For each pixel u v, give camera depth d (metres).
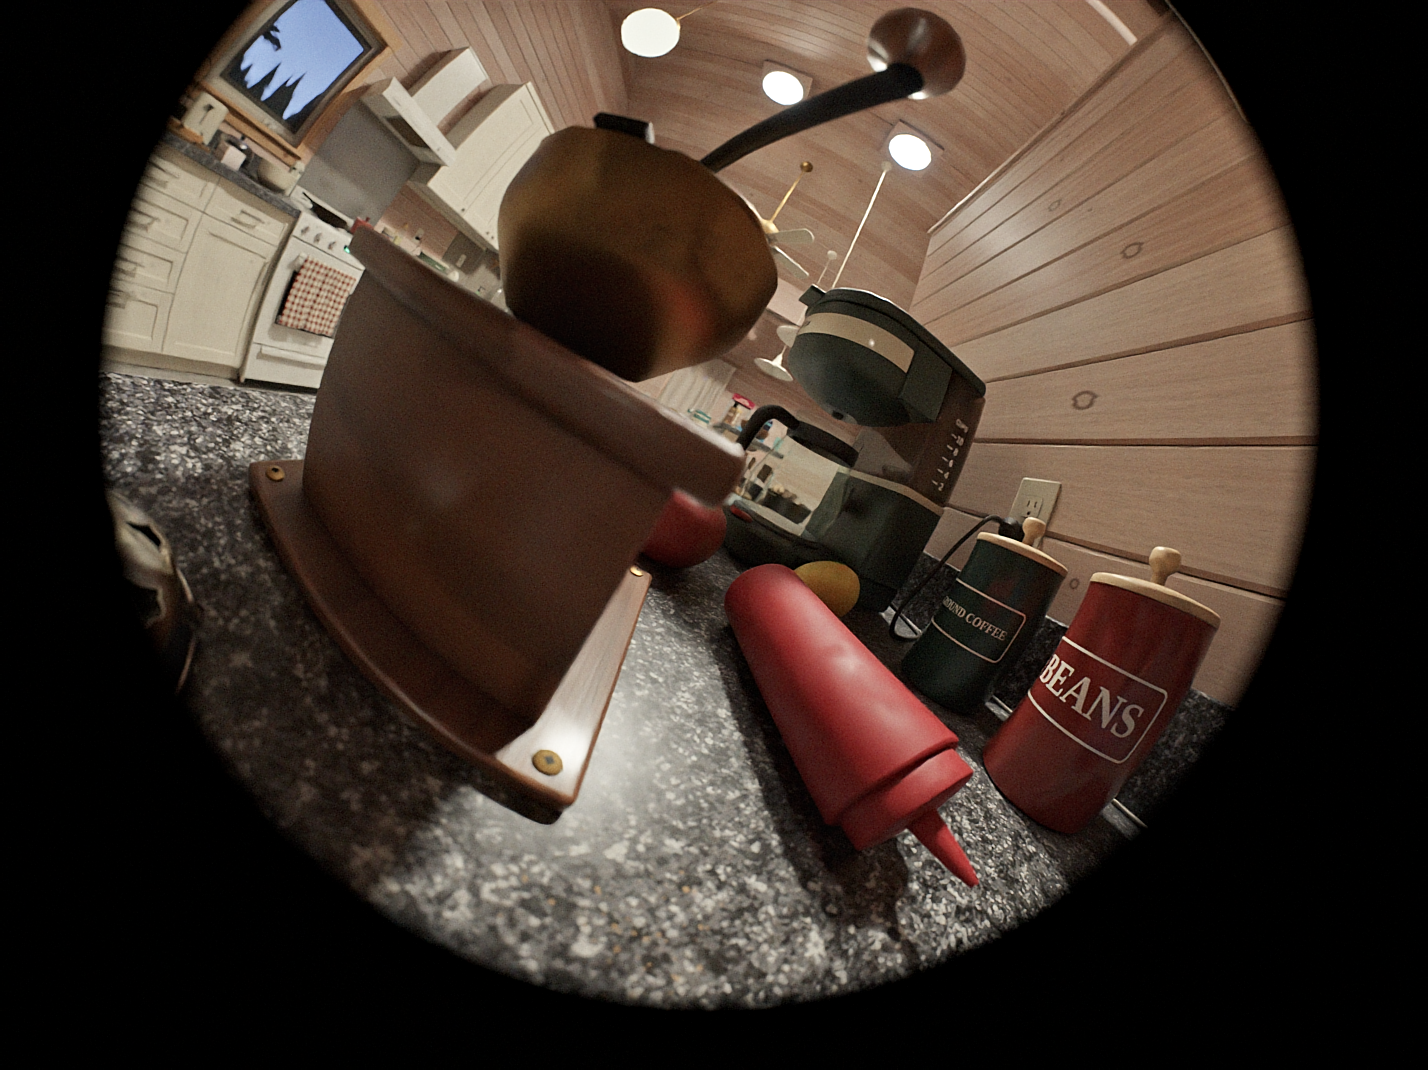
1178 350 0.098
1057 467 0.256
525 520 0.058
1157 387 0.125
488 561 0.057
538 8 1.025
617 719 0.080
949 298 0.734
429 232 1.811
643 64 2.380
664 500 0.059
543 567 0.057
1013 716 0.081
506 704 0.053
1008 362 0.430
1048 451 0.281
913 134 1.903
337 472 0.056
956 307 0.682
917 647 0.202
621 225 0.073
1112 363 0.200
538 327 0.095
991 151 1.425
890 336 0.350
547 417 0.059
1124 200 0.160
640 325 0.093
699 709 0.103
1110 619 0.059
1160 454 0.108
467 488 0.058
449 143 1.252
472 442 0.059
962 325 0.628
